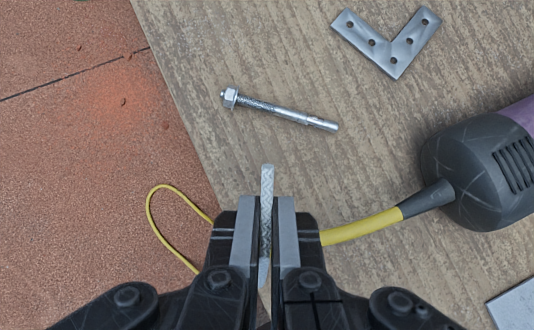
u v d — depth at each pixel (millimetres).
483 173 202
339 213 253
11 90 1019
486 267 259
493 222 210
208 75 257
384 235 254
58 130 1015
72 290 959
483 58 284
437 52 280
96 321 74
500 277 259
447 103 275
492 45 286
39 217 976
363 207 255
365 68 272
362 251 251
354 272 248
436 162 230
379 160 262
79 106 1031
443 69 279
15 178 984
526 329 252
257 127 256
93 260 975
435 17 280
